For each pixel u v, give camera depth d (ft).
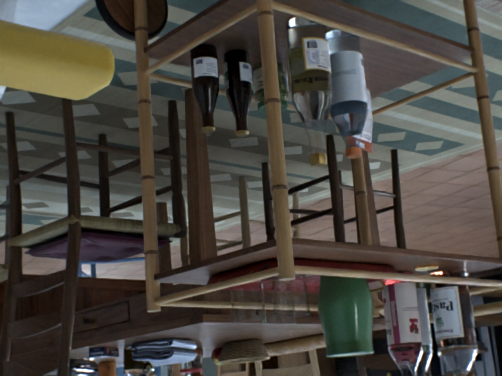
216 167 12.077
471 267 6.342
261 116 10.164
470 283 6.008
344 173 12.864
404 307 6.163
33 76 0.842
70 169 8.467
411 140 11.507
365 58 6.688
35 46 0.823
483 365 23.935
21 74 0.835
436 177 13.517
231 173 12.426
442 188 14.236
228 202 14.071
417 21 7.958
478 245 19.686
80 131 10.218
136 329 9.149
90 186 10.058
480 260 6.143
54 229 8.538
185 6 7.343
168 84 9.001
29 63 0.822
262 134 10.814
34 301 12.275
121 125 10.118
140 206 13.910
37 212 13.808
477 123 11.006
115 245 8.877
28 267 18.350
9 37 0.808
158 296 5.890
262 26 5.276
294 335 10.356
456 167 13.029
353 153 5.967
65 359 7.922
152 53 6.315
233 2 5.633
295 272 4.975
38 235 8.744
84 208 13.775
